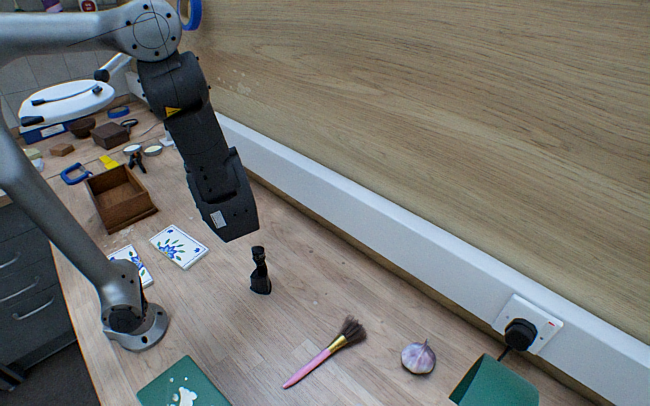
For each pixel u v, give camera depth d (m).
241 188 0.444
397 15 0.425
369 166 0.601
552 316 0.395
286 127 0.735
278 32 0.615
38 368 1.240
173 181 0.940
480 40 0.361
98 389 0.436
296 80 0.641
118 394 0.434
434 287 0.551
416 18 0.407
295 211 0.839
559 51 0.301
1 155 0.283
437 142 0.475
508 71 0.353
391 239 0.581
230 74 0.812
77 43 0.263
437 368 0.500
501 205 0.438
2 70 1.089
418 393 0.466
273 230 0.776
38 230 1.017
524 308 0.418
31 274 1.053
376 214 0.582
